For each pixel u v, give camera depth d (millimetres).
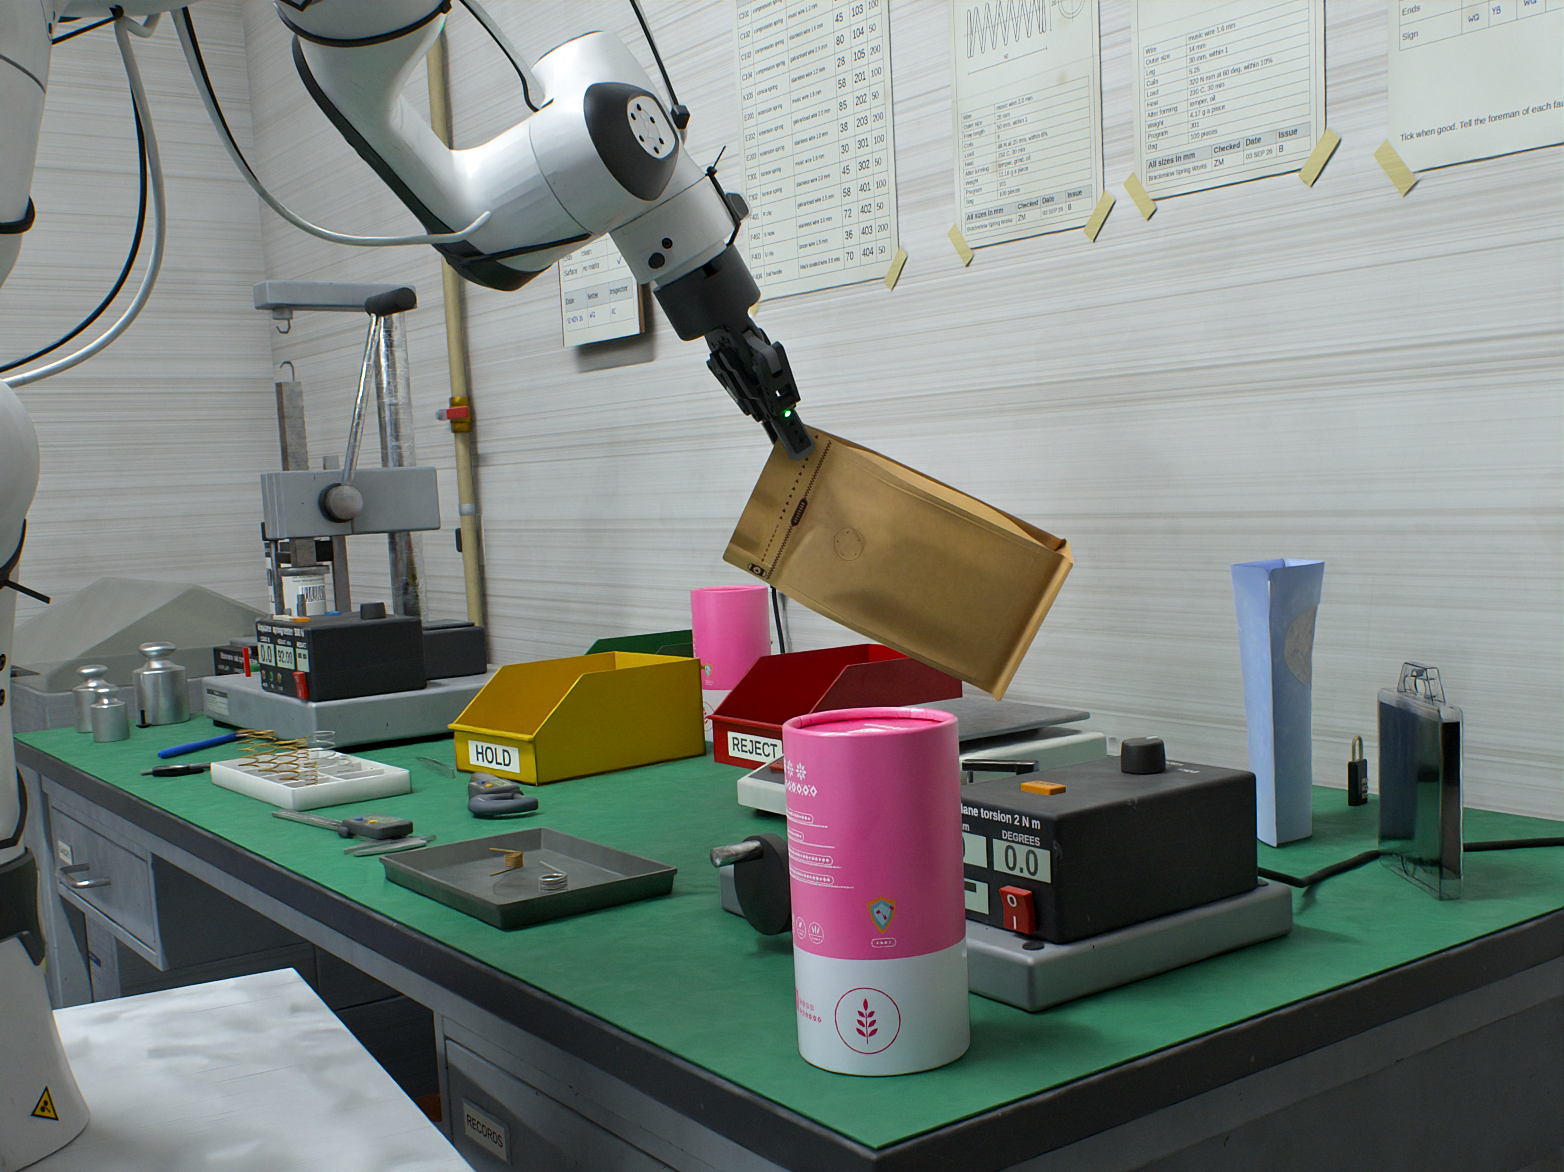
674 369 2189
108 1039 976
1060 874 868
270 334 3408
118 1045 964
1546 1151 1134
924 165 1752
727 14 2005
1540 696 1261
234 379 3373
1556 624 1244
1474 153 1253
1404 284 1315
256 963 2483
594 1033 888
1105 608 1613
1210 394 1481
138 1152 803
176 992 1063
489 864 1253
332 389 3167
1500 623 1281
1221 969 920
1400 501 1339
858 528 1378
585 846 1242
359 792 1538
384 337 2058
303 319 3249
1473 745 1311
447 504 2807
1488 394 1268
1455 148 1265
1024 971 858
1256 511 1455
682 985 935
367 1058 922
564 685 1762
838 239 1879
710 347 1375
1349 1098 995
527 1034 1016
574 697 1597
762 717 1699
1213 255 1462
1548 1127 1134
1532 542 1252
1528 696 1269
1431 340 1301
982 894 916
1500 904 1025
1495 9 1228
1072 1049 805
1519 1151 1113
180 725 2129
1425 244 1296
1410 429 1325
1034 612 1392
